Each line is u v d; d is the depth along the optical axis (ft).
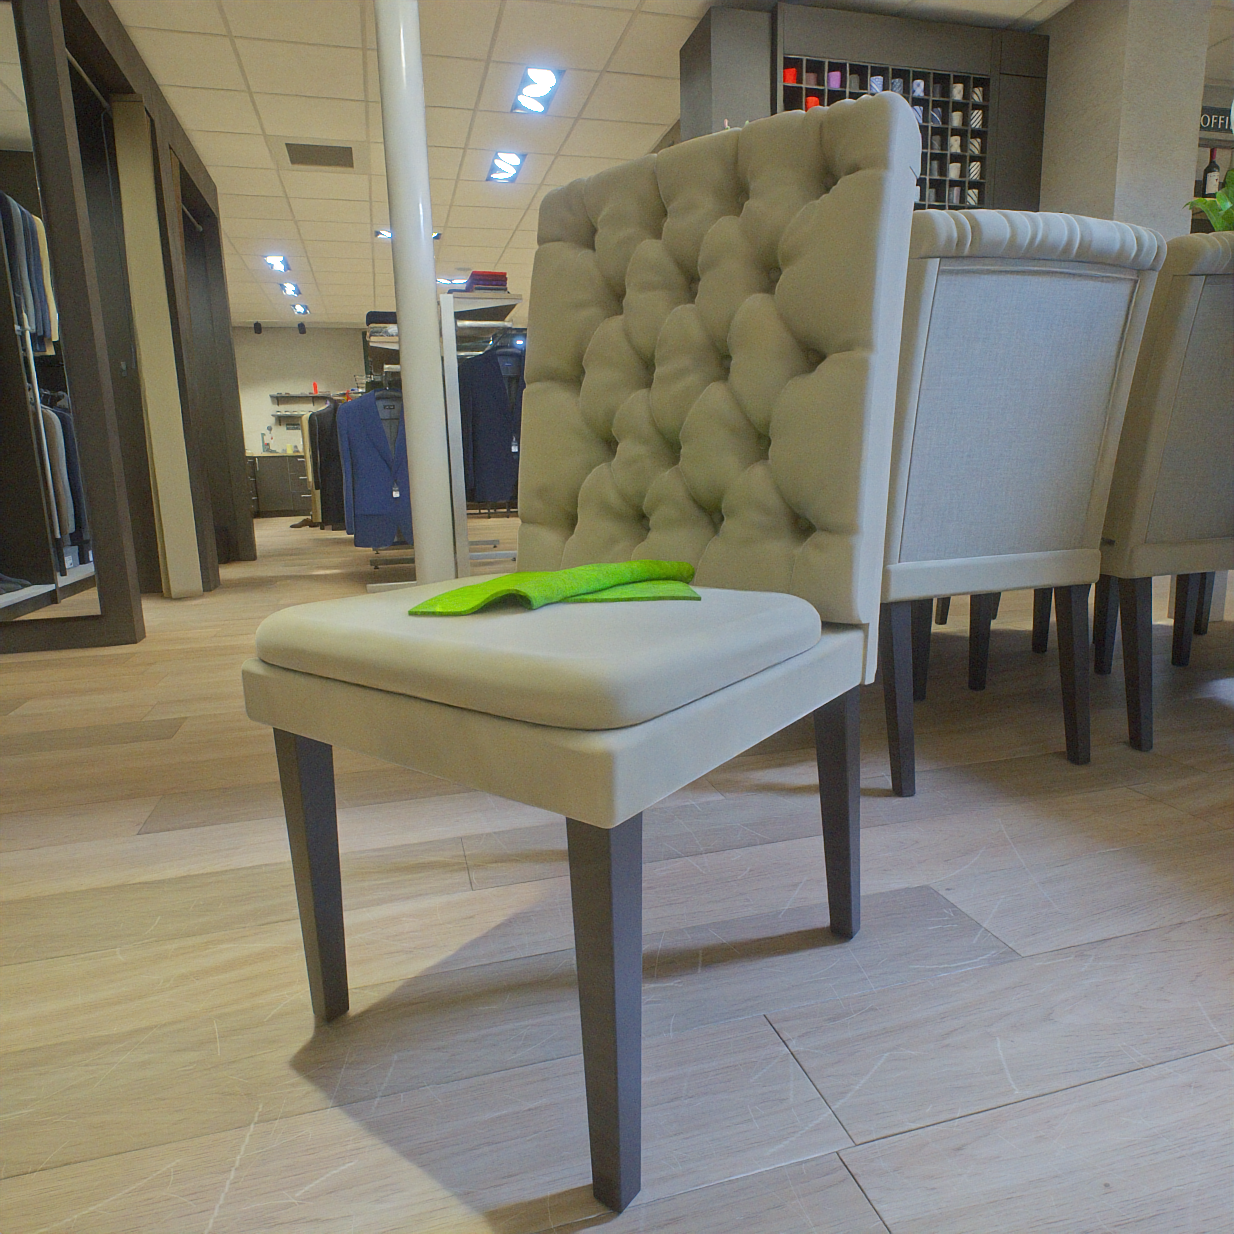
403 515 13.582
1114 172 12.000
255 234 23.247
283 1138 2.535
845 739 3.172
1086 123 12.394
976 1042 2.857
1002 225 4.269
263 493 38.699
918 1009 3.036
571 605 2.486
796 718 2.644
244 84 14.313
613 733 1.925
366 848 4.469
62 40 9.258
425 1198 2.311
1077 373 4.820
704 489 3.241
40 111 9.038
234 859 4.387
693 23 12.762
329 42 12.997
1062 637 5.340
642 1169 2.384
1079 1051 2.799
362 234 23.566
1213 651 8.193
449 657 2.173
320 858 2.935
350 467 13.415
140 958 3.512
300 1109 2.648
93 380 9.597
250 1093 2.723
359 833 4.657
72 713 7.232
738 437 3.195
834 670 2.845
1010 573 5.014
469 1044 2.923
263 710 2.762
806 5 12.350
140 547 14.487
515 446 13.854
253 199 20.290
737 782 5.227
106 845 4.602
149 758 6.009
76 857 4.466
